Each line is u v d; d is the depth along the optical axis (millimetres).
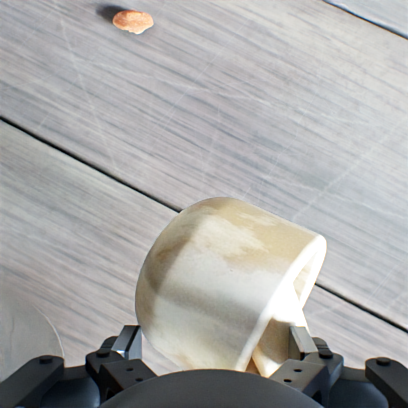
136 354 237
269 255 229
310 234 245
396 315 364
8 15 418
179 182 386
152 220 380
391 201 381
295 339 230
